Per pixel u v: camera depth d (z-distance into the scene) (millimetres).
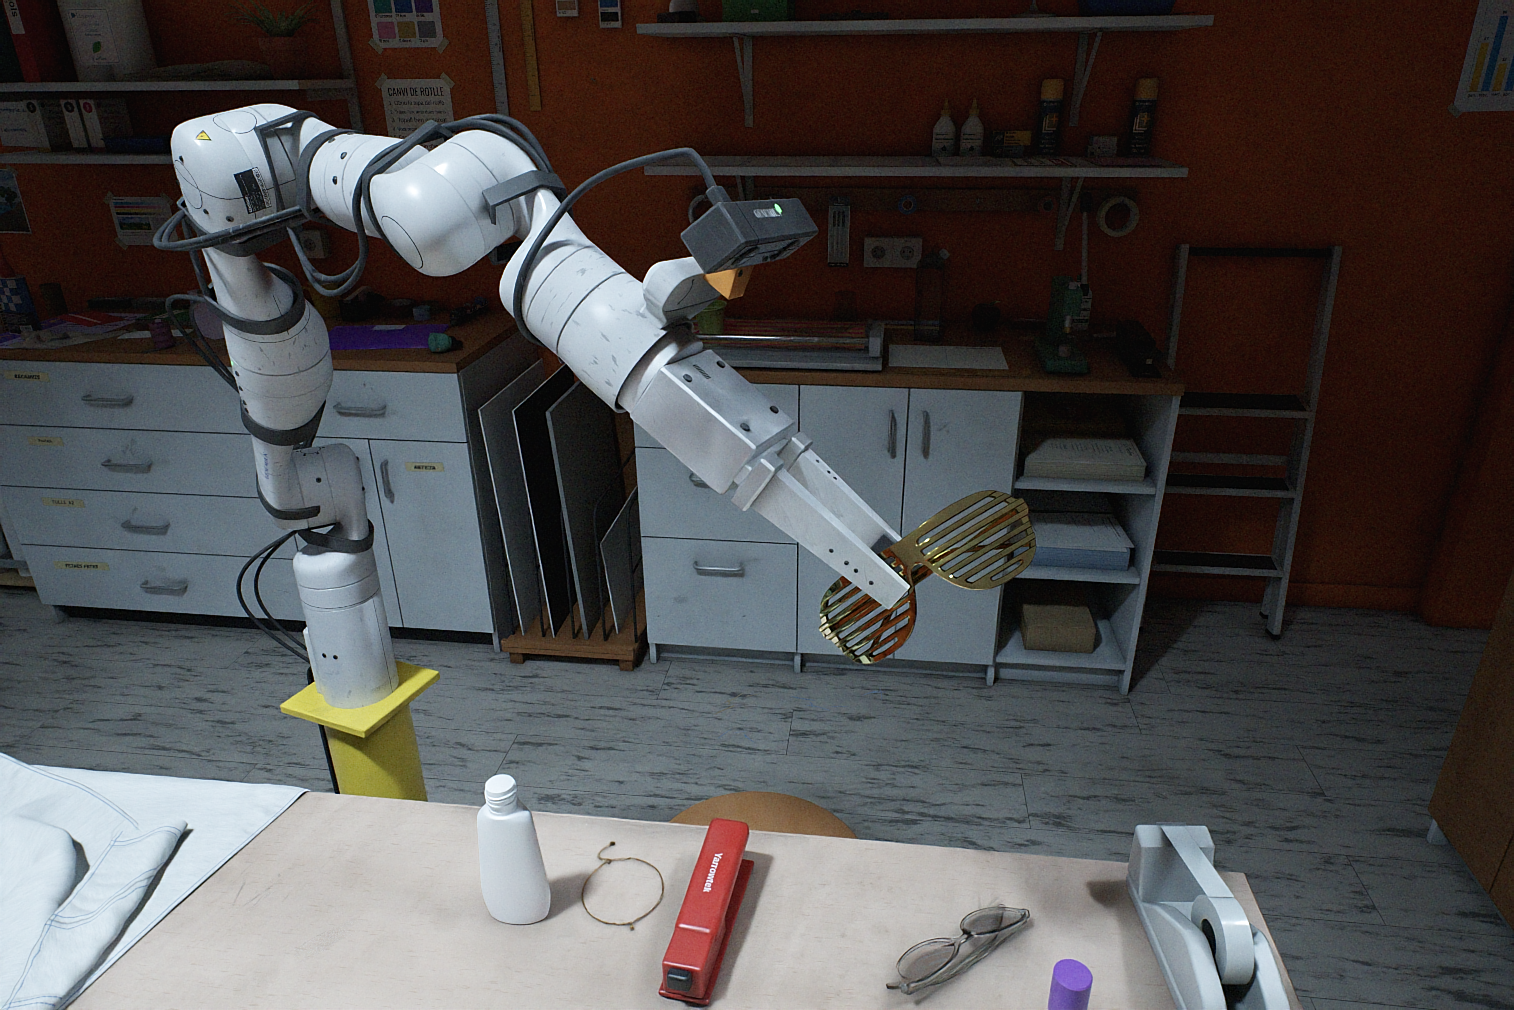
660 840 876
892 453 2448
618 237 2914
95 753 2480
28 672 2819
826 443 2460
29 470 2816
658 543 2644
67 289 3224
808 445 621
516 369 2915
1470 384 2770
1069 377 2336
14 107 2990
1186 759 2421
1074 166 2387
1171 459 2891
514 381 2796
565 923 791
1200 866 740
